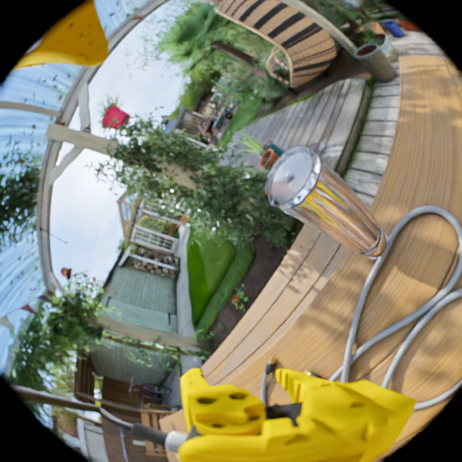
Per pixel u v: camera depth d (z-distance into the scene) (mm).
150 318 3120
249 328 713
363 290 140
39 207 777
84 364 1739
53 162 693
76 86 514
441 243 75
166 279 4673
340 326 151
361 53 589
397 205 133
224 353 793
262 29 639
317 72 960
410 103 101
